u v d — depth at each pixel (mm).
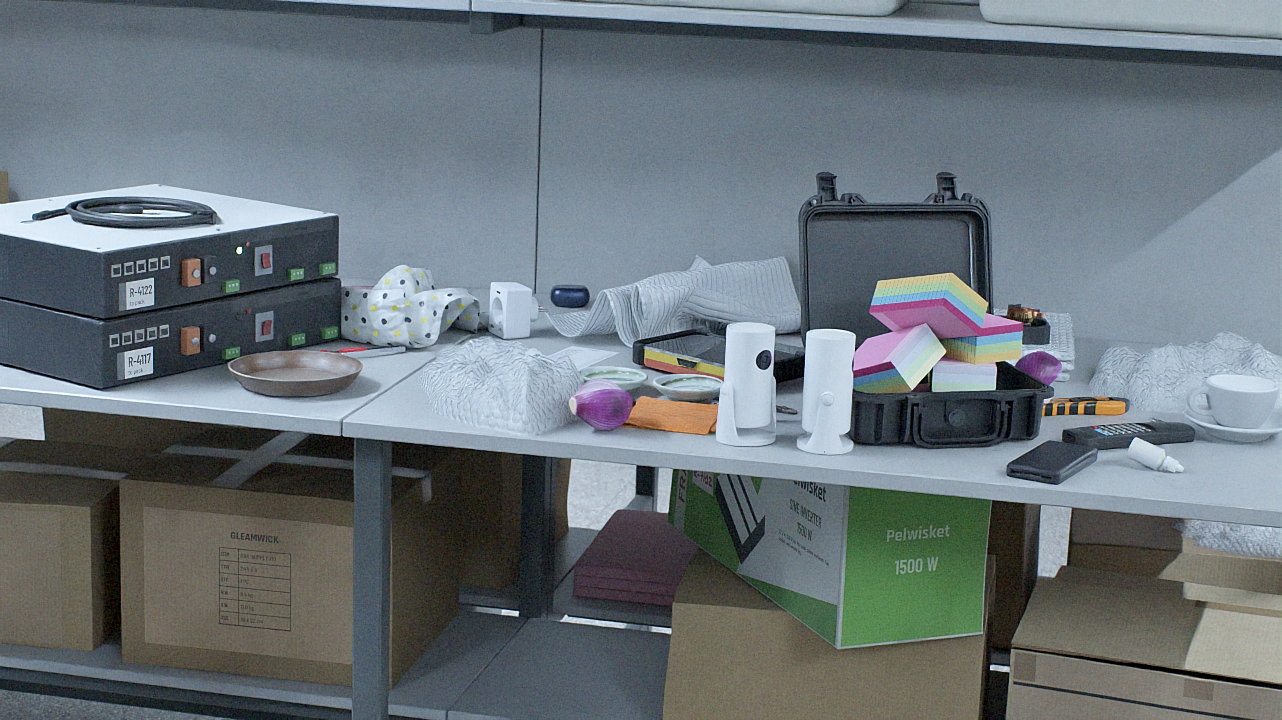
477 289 3765
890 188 3587
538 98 3687
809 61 3575
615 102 3659
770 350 2843
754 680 3363
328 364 3143
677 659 3381
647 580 3976
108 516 3693
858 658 3324
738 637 3353
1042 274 3561
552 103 3683
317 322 3298
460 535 4028
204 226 3174
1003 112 3523
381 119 3754
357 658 3085
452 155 3739
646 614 3937
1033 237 3553
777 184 3627
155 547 3564
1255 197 3464
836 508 3157
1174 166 3482
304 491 3520
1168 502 2691
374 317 3302
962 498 3198
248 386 3020
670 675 3388
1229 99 3443
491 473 3992
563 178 3705
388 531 3066
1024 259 3563
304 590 3530
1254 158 3453
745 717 3376
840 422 2832
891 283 2924
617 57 3643
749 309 3441
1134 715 3239
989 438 2890
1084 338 3562
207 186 3849
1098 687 3250
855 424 2877
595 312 3373
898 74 3548
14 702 4587
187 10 3792
